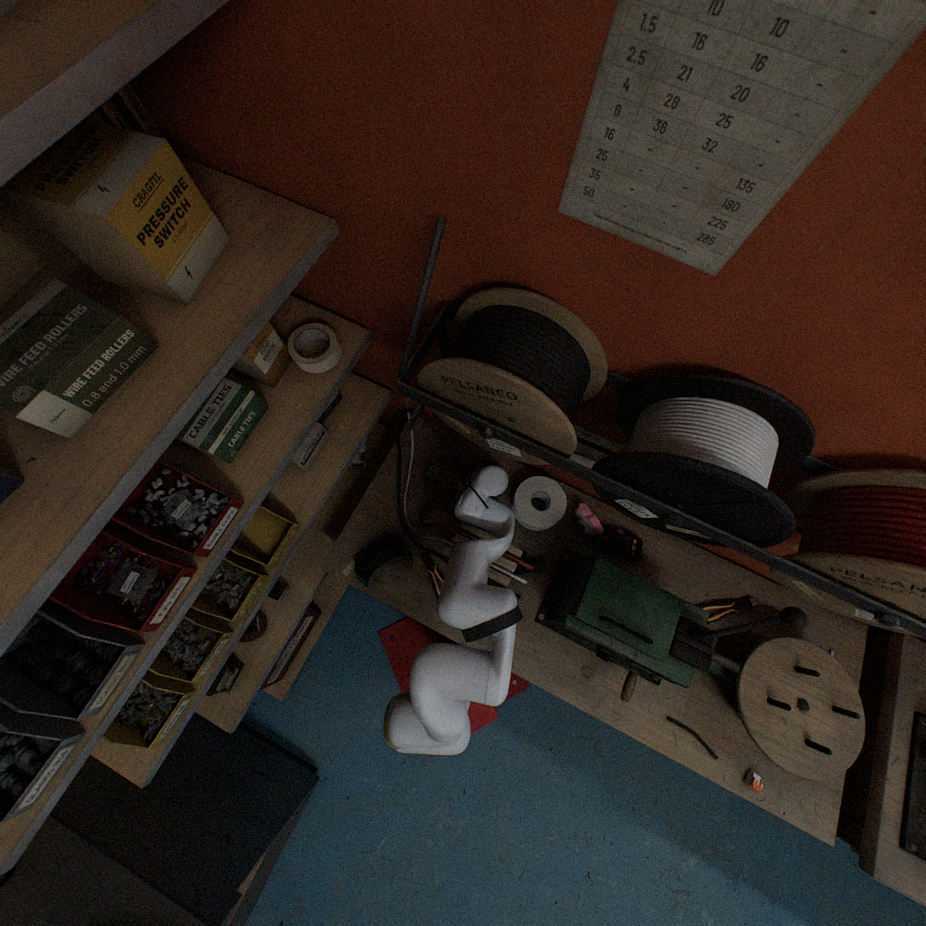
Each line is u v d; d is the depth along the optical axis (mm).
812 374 536
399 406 1396
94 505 506
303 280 939
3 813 618
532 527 1228
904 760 991
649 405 683
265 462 842
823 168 352
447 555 1003
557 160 448
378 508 1241
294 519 1104
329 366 907
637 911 1566
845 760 939
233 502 779
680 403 624
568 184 464
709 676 1113
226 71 543
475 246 610
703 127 364
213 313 602
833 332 474
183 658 970
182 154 739
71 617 689
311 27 444
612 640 951
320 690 1782
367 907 1551
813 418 601
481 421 665
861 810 1022
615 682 1102
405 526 1215
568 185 465
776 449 617
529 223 533
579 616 916
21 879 895
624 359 677
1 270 594
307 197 686
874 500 594
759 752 1058
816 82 310
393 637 1839
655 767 1720
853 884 1609
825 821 1013
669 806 1677
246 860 1089
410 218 621
